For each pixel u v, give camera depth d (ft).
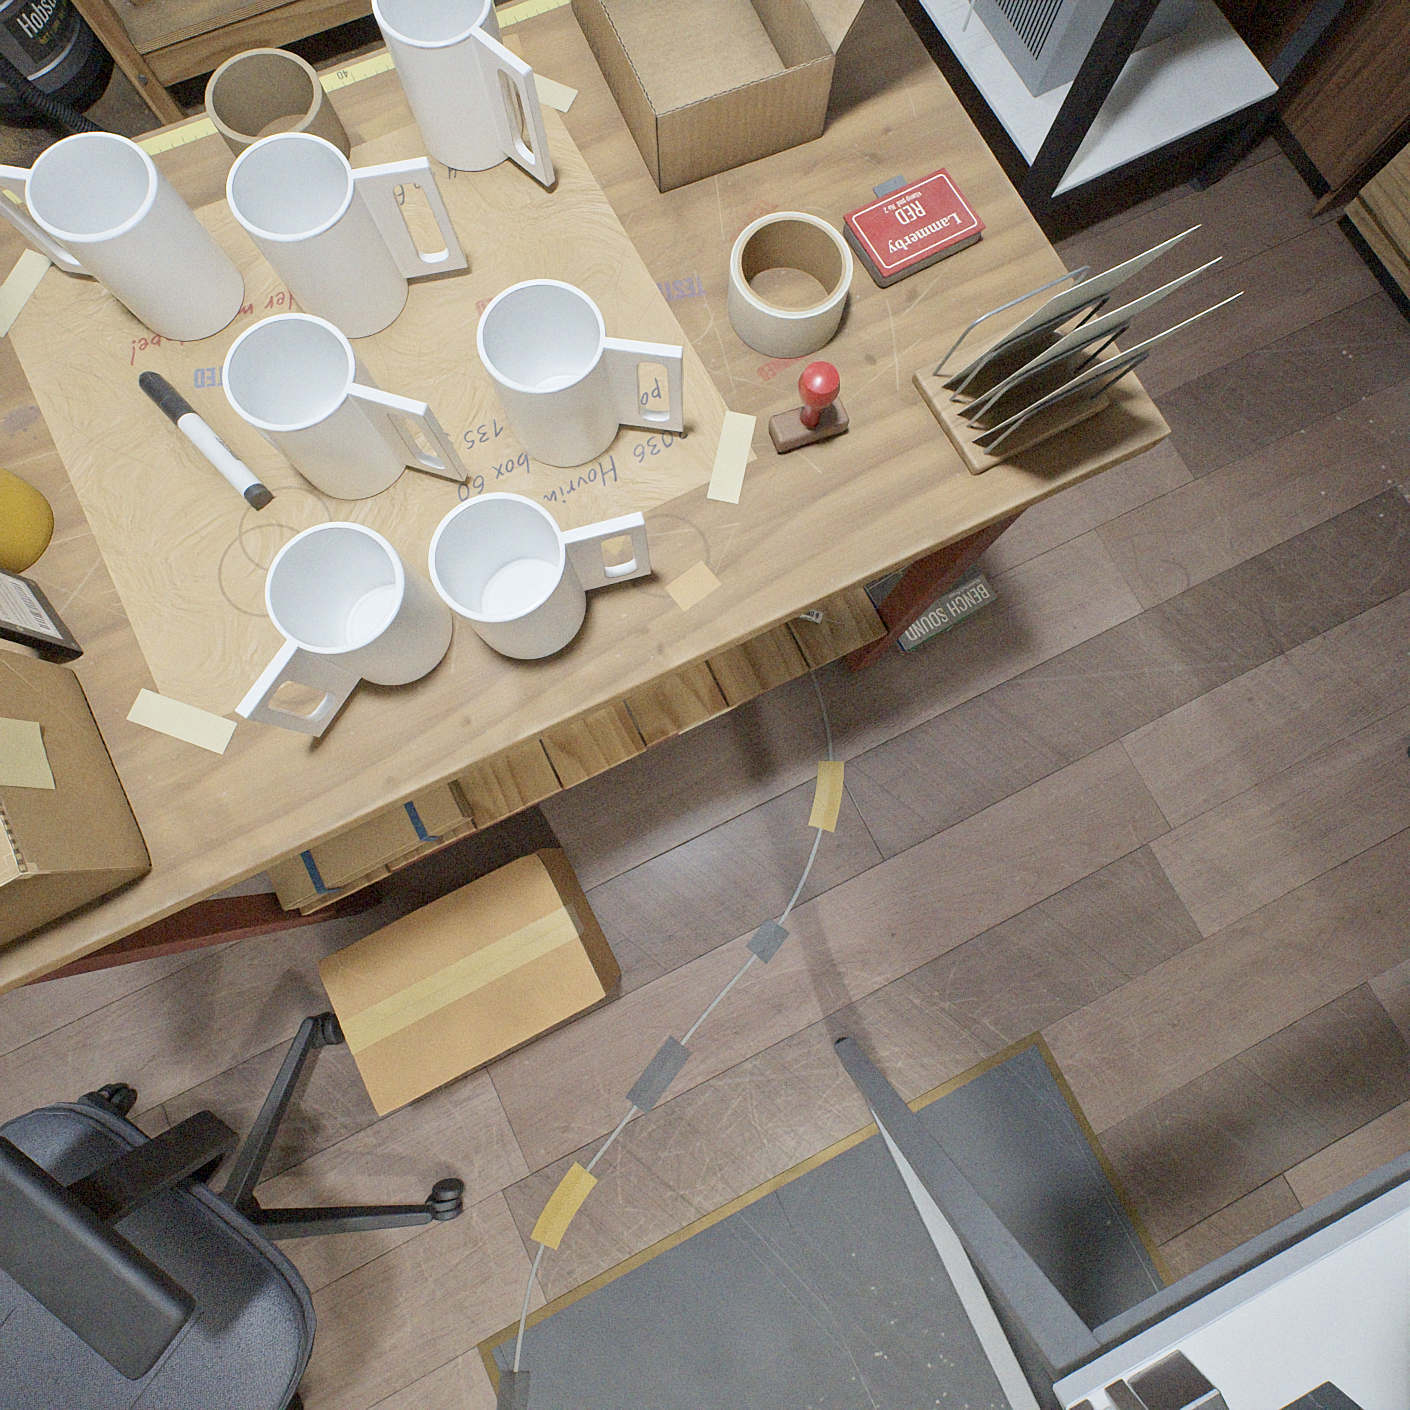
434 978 3.643
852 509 1.917
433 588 1.753
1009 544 4.926
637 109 1.959
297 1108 4.216
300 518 1.876
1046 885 4.537
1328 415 5.163
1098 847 4.585
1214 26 4.763
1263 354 5.225
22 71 4.895
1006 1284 1.950
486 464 1.914
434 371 1.957
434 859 4.479
